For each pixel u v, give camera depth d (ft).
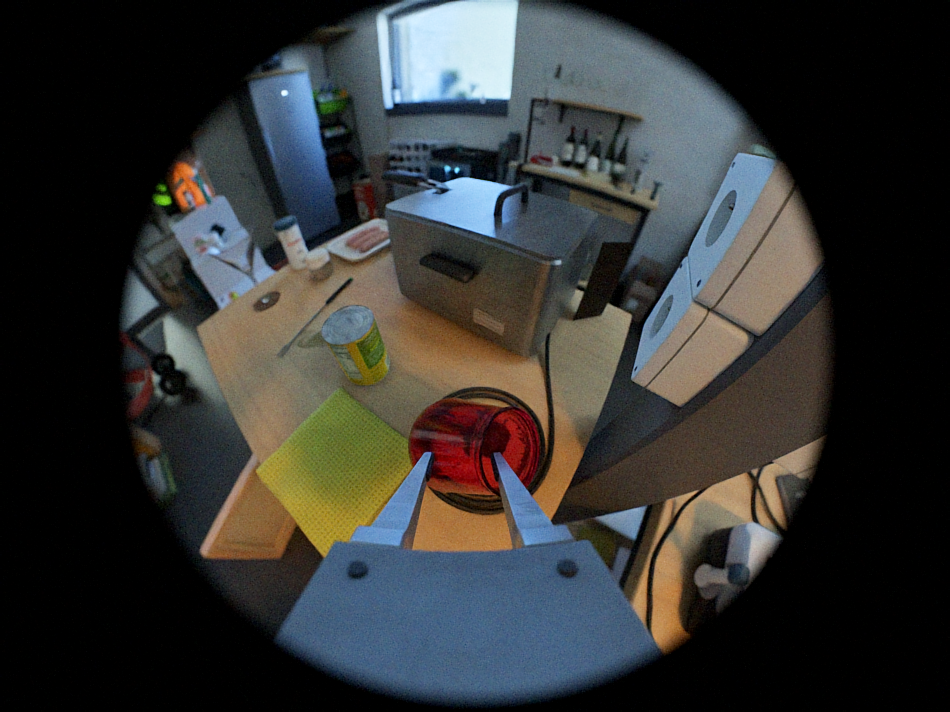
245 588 2.143
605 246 1.187
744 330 0.357
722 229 0.401
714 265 0.334
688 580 0.655
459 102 5.667
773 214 0.222
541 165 4.952
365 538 0.259
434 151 5.949
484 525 0.860
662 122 3.568
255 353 1.337
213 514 2.706
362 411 1.123
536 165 4.900
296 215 7.340
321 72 6.039
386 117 6.971
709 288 0.354
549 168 4.786
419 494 0.407
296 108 5.228
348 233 2.232
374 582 0.179
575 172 4.666
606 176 4.369
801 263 0.225
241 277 4.464
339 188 9.820
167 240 4.547
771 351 0.308
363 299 1.674
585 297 1.455
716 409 0.450
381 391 1.225
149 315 5.506
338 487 0.897
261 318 1.543
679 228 4.781
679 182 4.159
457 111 5.733
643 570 0.717
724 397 0.422
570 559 0.213
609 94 3.758
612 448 0.908
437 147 6.496
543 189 6.215
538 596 0.171
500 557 0.223
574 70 3.738
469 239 1.010
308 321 1.504
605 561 2.419
